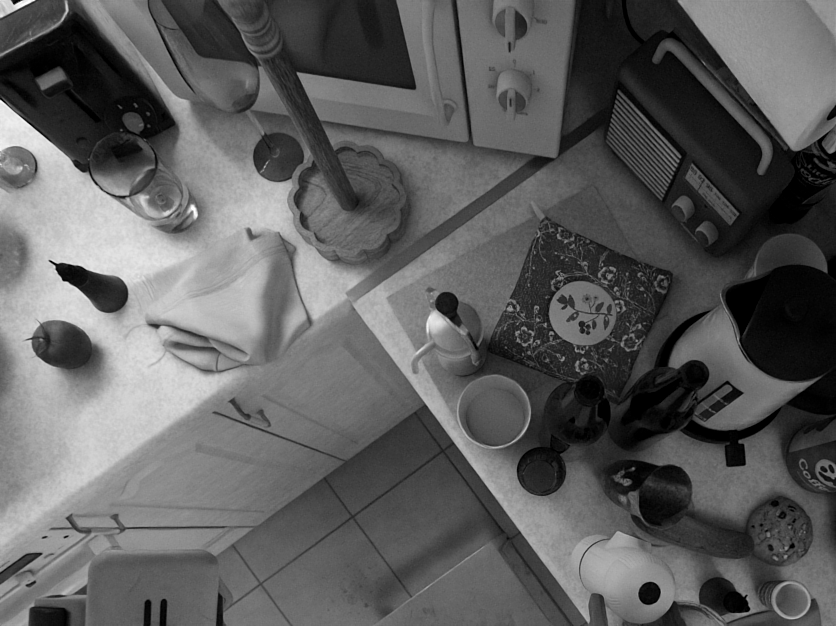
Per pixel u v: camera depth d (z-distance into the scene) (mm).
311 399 1019
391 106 701
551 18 545
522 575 1506
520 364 753
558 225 756
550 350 746
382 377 1155
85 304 752
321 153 628
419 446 1654
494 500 1652
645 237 766
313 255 759
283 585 1635
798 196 692
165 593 336
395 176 737
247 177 761
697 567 753
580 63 773
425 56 564
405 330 754
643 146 695
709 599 731
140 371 750
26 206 755
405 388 1291
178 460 898
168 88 763
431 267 761
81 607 334
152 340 752
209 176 760
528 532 751
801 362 539
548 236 752
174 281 751
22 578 884
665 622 485
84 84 648
